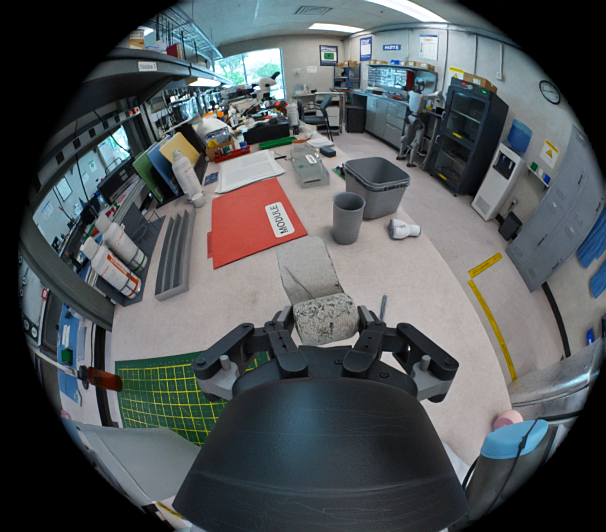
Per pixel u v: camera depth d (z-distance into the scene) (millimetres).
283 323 133
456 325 283
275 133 781
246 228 431
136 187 551
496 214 1582
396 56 1620
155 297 311
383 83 2219
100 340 270
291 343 92
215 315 315
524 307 1002
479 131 1052
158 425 172
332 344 285
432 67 1205
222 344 94
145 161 438
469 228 1555
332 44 2384
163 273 368
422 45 1008
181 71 298
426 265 361
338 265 368
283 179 558
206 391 71
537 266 943
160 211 534
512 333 906
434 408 207
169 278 356
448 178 1888
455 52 688
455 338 270
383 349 118
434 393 66
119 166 677
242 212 467
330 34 2030
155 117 2471
